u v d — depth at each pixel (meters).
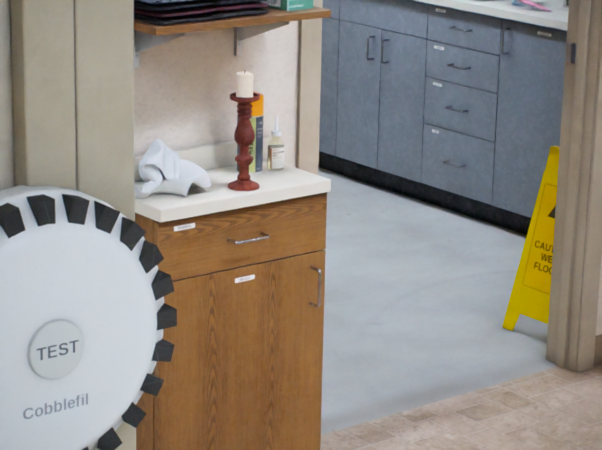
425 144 7.149
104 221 0.724
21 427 0.718
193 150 4.280
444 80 7.011
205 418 4.202
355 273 6.338
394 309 5.954
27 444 0.723
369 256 6.545
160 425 4.121
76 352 0.723
